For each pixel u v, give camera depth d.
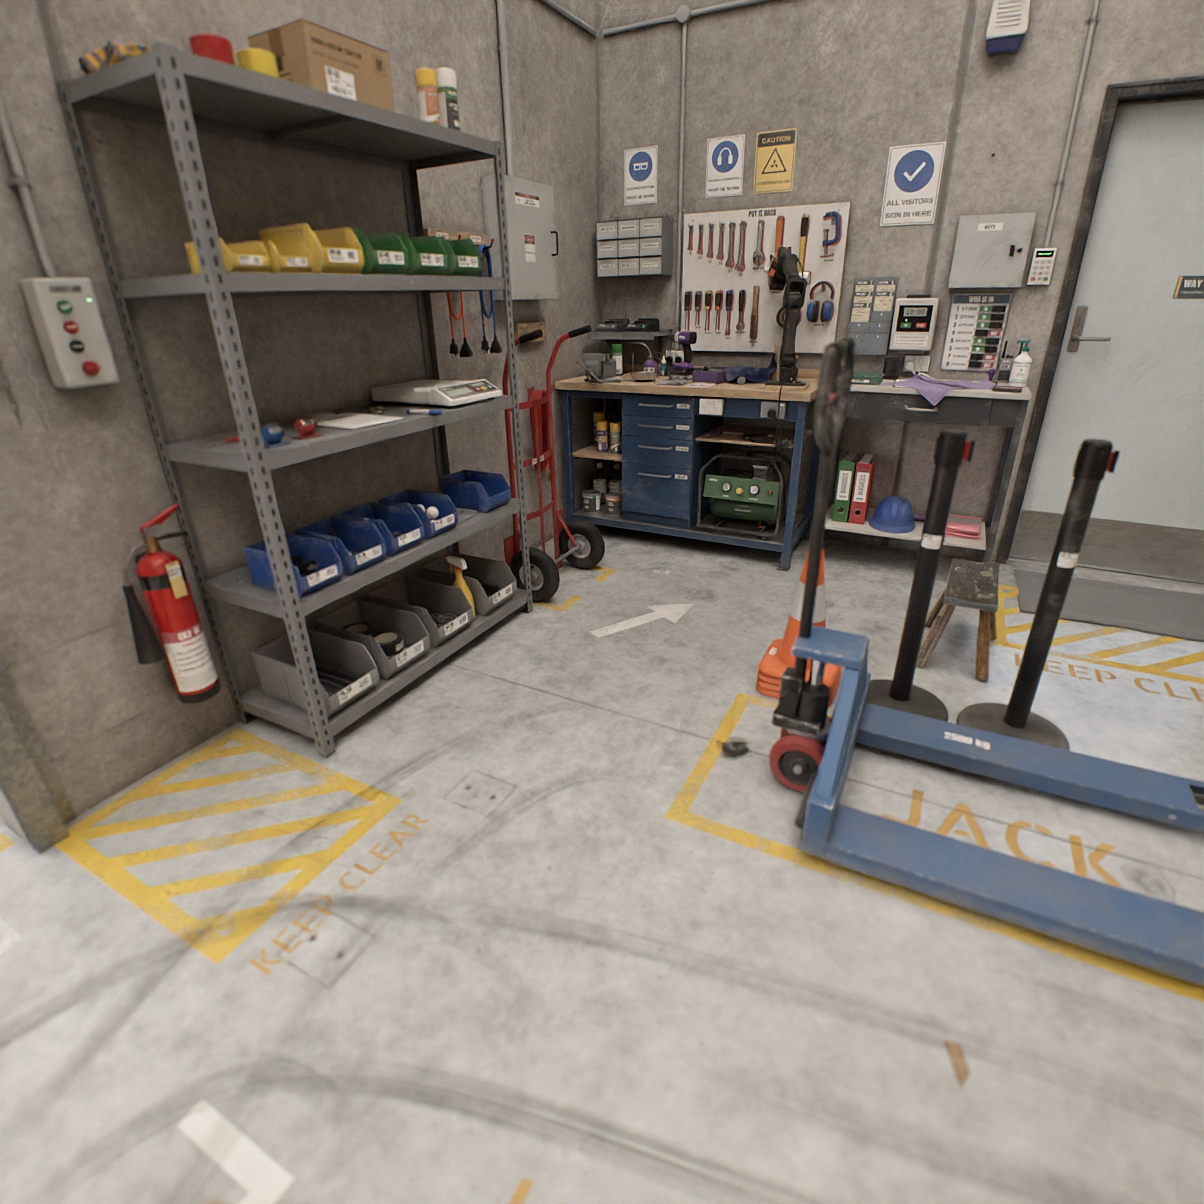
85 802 1.836
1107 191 2.724
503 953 1.419
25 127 1.442
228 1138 1.095
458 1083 1.176
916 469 3.426
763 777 1.925
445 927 1.481
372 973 1.379
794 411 3.064
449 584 2.763
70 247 1.566
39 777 1.663
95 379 1.609
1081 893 1.417
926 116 2.845
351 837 1.740
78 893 1.576
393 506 2.298
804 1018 1.272
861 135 2.985
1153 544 3.126
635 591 3.170
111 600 1.806
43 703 1.699
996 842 1.669
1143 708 2.186
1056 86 2.604
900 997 1.304
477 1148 1.081
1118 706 2.201
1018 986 1.314
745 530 3.431
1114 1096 1.118
